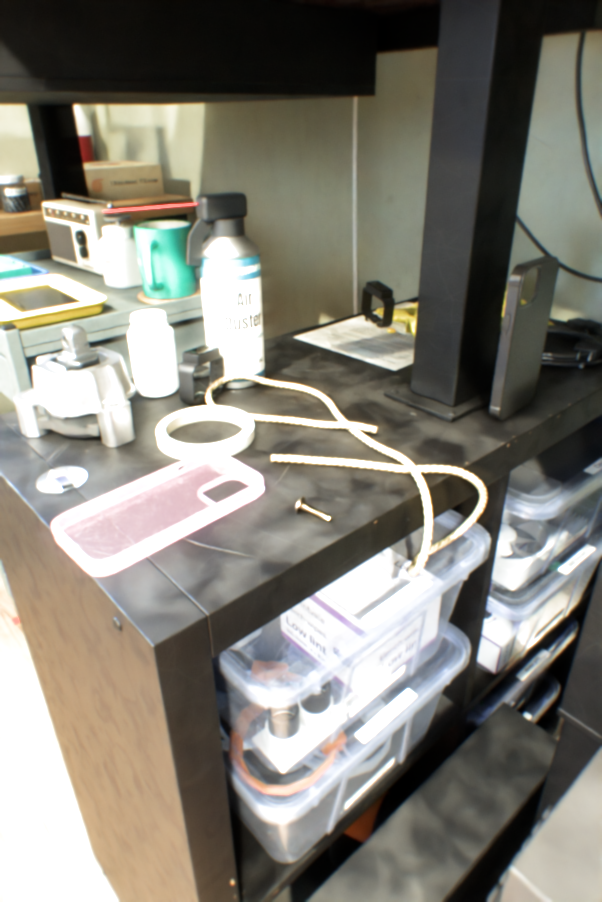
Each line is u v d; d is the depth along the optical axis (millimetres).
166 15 652
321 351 792
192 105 1491
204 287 644
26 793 1065
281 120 1283
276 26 740
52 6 581
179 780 415
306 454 551
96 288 958
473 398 641
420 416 617
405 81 1035
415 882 622
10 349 701
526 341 584
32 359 739
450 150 530
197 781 429
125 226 937
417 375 642
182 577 405
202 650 383
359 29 821
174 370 668
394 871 631
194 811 440
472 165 519
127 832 642
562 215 912
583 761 616
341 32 804
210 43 694
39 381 560
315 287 1371
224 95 764
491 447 558
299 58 776
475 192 525
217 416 614
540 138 899
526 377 612
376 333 852
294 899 882
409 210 1114
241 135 1392
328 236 1289
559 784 652
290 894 888
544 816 569
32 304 829
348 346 806
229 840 486
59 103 1026
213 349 642
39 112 1128
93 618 441
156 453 556
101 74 630
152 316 663
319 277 1351
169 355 655
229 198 610
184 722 396
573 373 714
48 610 567
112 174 1447
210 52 698
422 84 1014
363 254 1232
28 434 586
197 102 1088
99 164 1533
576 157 871
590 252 899
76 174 1207
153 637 359
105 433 562
